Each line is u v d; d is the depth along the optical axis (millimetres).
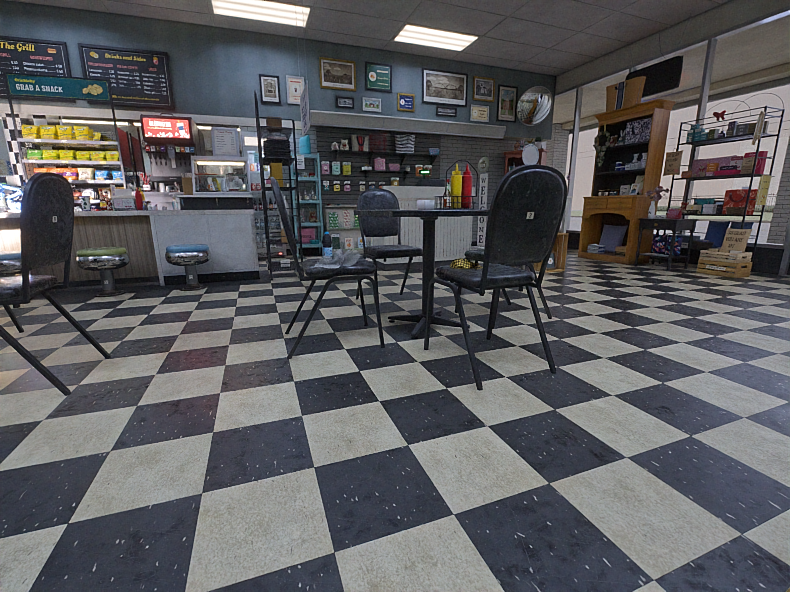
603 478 1049
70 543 846
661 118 4659
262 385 1624
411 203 4511
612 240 5483
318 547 841
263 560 809
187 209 3699
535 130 7070
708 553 812
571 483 1032
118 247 3389
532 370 1758
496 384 1621
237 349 2045
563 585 749
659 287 3565
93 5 4390
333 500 979
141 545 843
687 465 1096
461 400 1488
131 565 794
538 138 6755
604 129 5272
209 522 908
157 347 2079
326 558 814
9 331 2364
